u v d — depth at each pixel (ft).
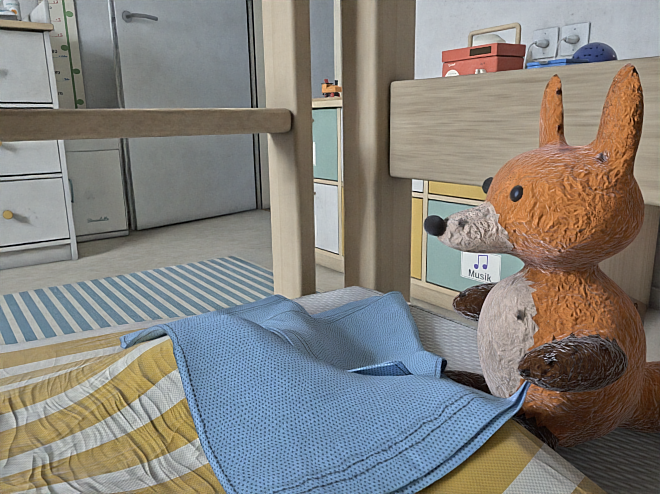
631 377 0.868
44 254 7.411
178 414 0.803
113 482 0.678
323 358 1.103
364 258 2.059
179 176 9.903
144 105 9.200
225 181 10.719
